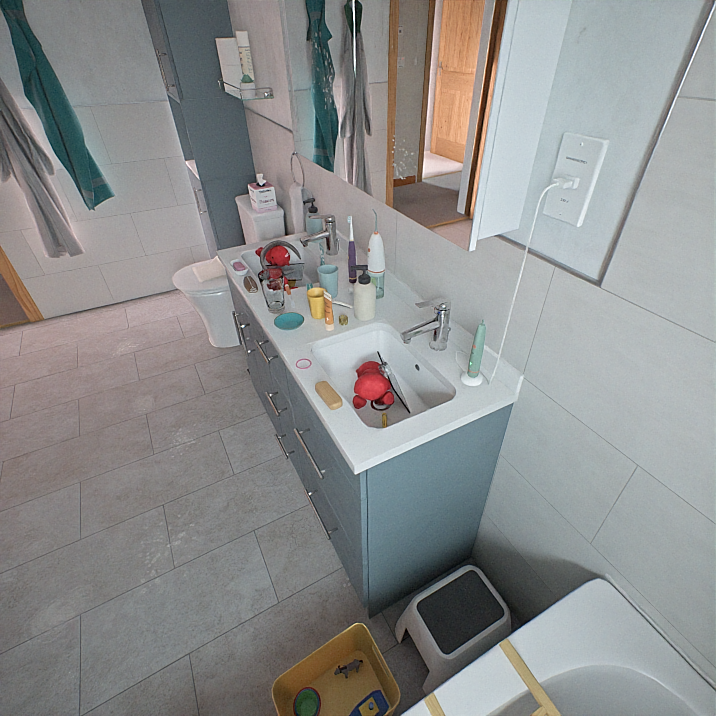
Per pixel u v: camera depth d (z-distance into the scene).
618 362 0.818
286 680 1.235
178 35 2.132
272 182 2.385
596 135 0.736
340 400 1.030
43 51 2.300
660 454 0.803
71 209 2.702
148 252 3.040
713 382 0.686
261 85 2.091
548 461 1.075
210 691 1.325
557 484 1.073
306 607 1.494
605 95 0.706
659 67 0.633
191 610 1.498
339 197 1.678
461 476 1.207
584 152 0.752
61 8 2.251
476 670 0.880
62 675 1.372
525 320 0.994
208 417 2.209
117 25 2.372
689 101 0.607
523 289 0.971
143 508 1.809
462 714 0.828
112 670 1.376
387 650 1.392
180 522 1.754
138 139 2.667
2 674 1.383
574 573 1.124
